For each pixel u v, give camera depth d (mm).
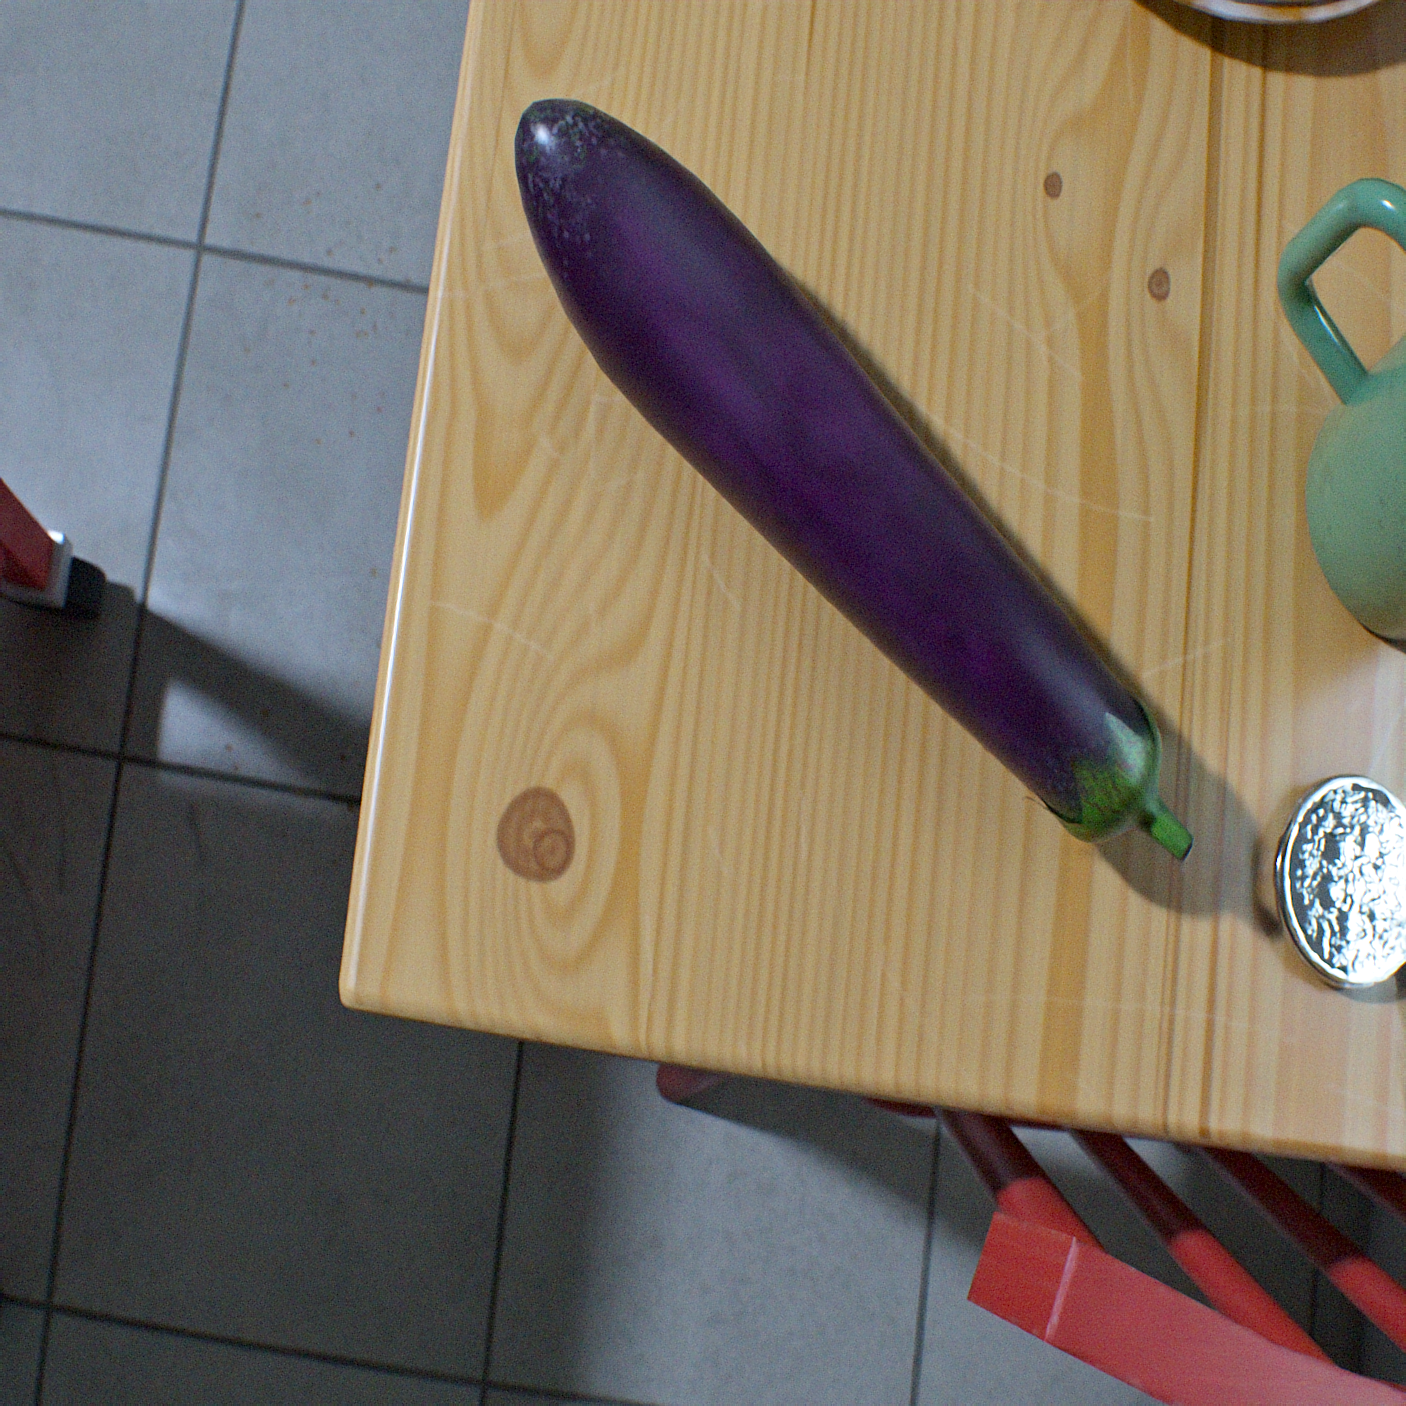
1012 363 472
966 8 485
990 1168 508
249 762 1157
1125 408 474
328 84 1229
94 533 1164
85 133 1201
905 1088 442
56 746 1142
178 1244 1108
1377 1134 456
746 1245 1156
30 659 1147
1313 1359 342
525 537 448
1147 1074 450
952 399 468
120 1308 1098
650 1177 1154
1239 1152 615
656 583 451
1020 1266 366
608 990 435
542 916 435
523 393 453
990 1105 444
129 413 1178
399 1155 1135
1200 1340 339
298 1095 1132
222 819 1150
